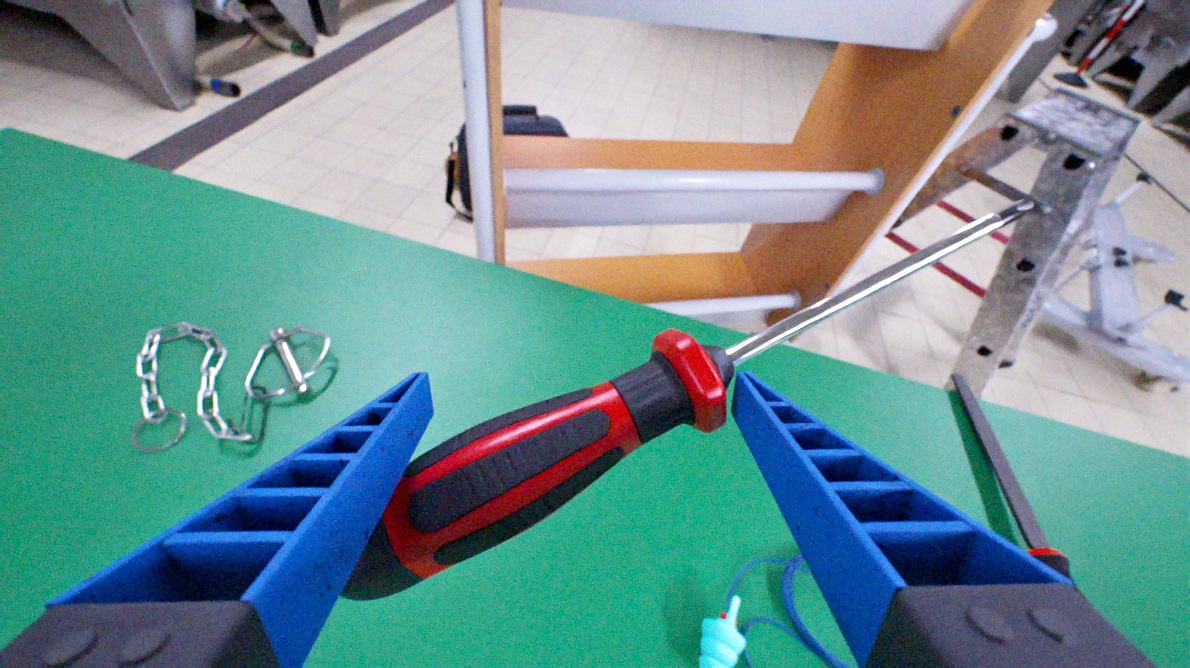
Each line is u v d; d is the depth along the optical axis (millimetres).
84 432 355
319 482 93
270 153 1770
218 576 73
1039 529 409
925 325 1701
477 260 544
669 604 340
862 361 1531
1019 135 1009
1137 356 1551
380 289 493
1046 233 1041
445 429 402
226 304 451
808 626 344
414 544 106
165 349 410
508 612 321
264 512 82
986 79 729
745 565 366
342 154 1837
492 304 503
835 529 80
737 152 1107
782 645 334
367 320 464
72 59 1984
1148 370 1555
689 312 1119
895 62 877
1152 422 1553
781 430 103
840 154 1025
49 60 1952
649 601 339
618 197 856
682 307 1111
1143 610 392
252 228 522
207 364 407
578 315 512
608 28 3320
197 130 1799
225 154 1724
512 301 511
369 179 1759
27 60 1927
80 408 366
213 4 1805
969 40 748
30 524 312
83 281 443
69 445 348
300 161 1766
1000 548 73
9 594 287
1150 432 1521
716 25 671
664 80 2847
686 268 1362
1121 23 3964
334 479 93
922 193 1198
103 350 401
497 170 652
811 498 89
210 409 373
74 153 558
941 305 1795
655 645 322
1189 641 381
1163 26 3907
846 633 77
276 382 406
